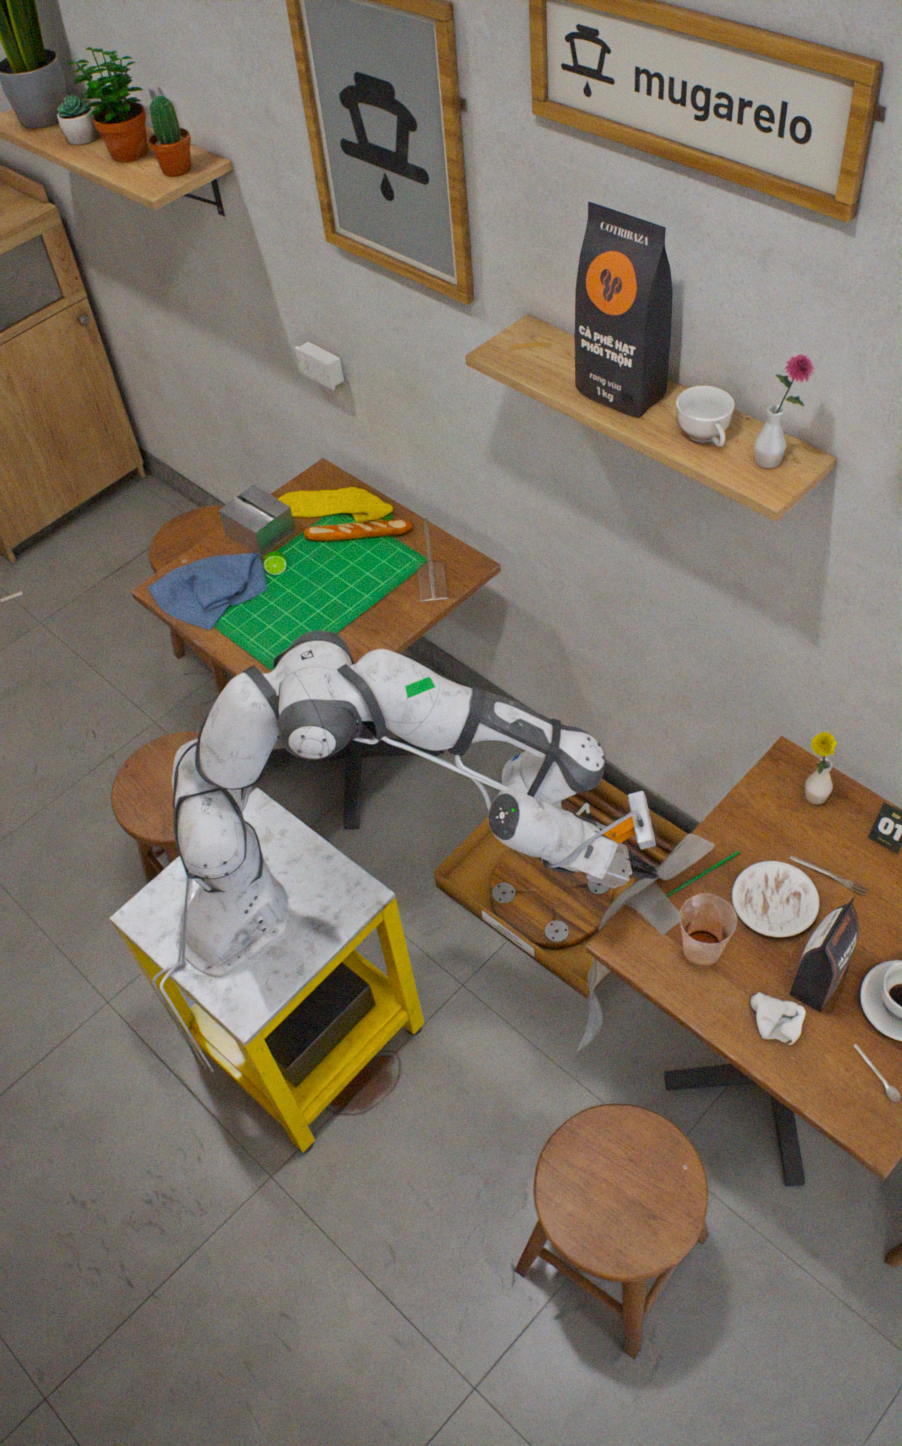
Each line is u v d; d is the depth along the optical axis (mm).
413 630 2517
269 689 1742
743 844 2124
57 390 3531
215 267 2857
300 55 2119
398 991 2484
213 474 3641
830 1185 2374
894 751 2174
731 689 2422
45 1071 2658
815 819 2145
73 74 2767
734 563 2177
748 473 1832
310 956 2126
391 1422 2159
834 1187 2371
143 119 2509
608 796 3000
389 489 2922
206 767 1814
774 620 2194
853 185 1509
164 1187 2473
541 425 2335
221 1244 2390
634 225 1729
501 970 2742
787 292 1718
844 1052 1863
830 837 2119
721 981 1959
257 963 2124
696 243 1781
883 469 1793
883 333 1643
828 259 1632
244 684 1744
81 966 2825
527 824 1803
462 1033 2650
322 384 2761
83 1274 2368
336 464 3037
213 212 2708
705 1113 2492
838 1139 1778
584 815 2957
